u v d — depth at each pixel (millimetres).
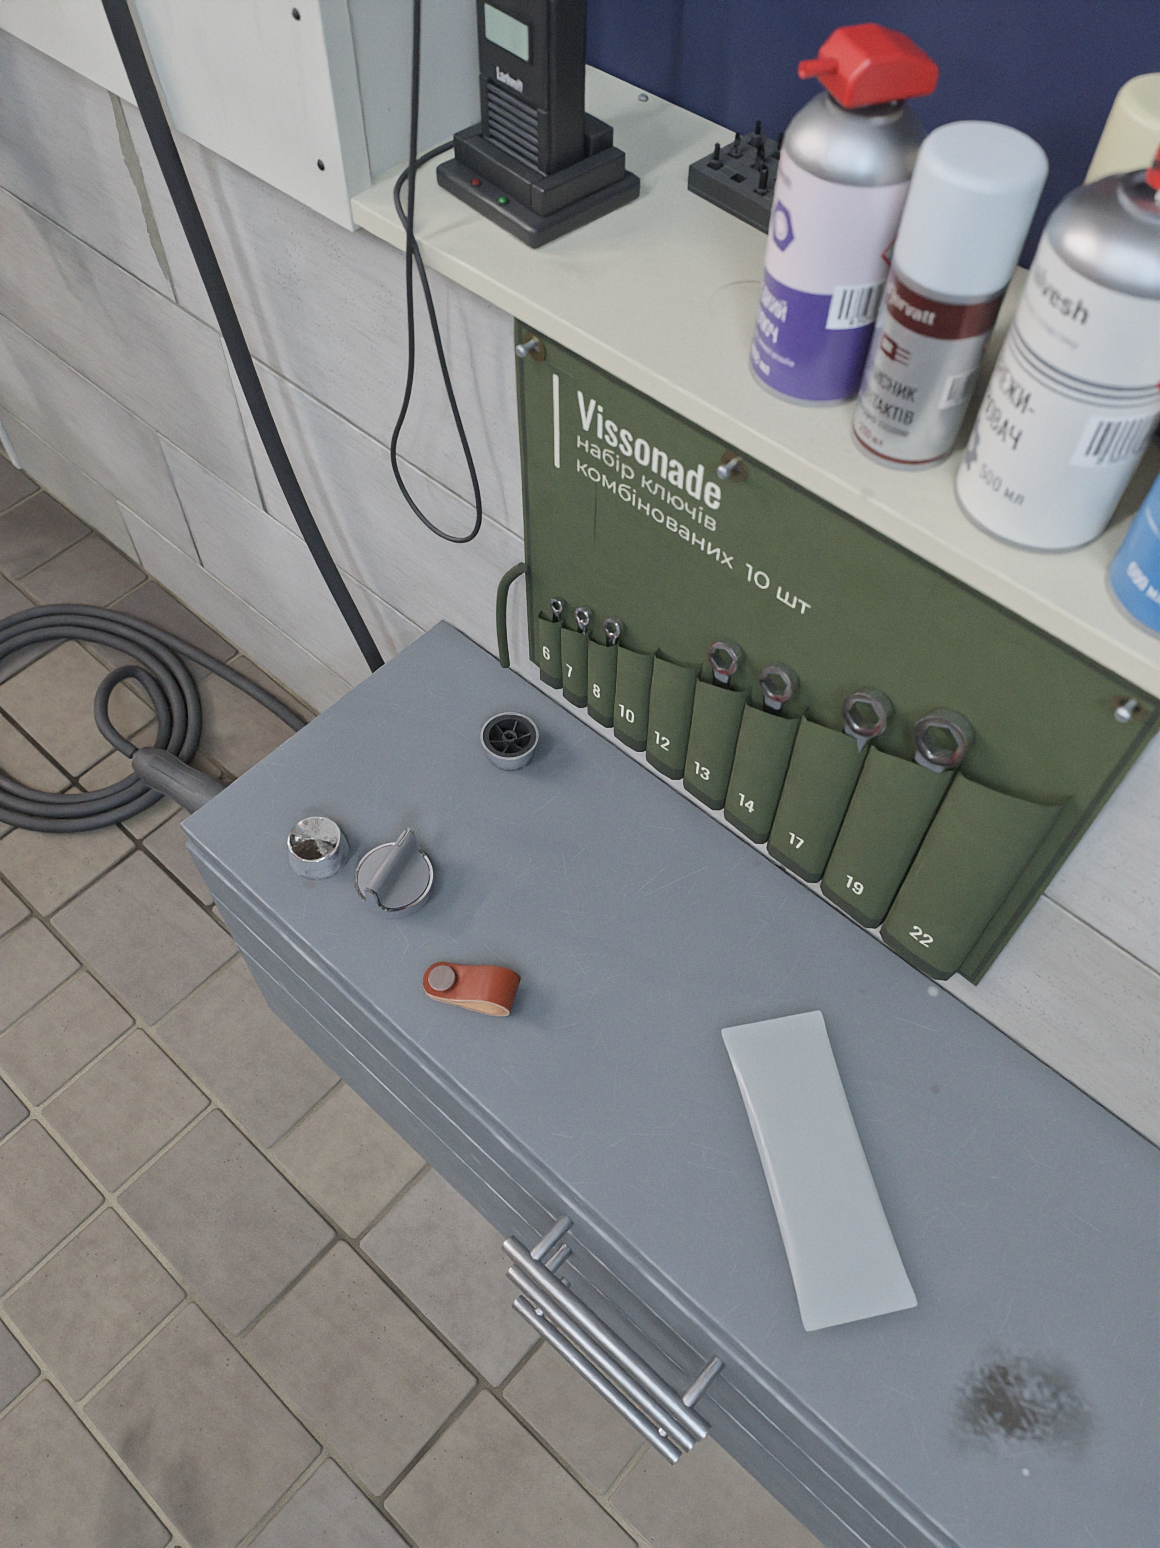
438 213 690
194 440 1142
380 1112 1089
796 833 804
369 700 954
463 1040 799
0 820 1304
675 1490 973
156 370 1100
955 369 528
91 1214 1087
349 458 946
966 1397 684
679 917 852
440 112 724
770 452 592
